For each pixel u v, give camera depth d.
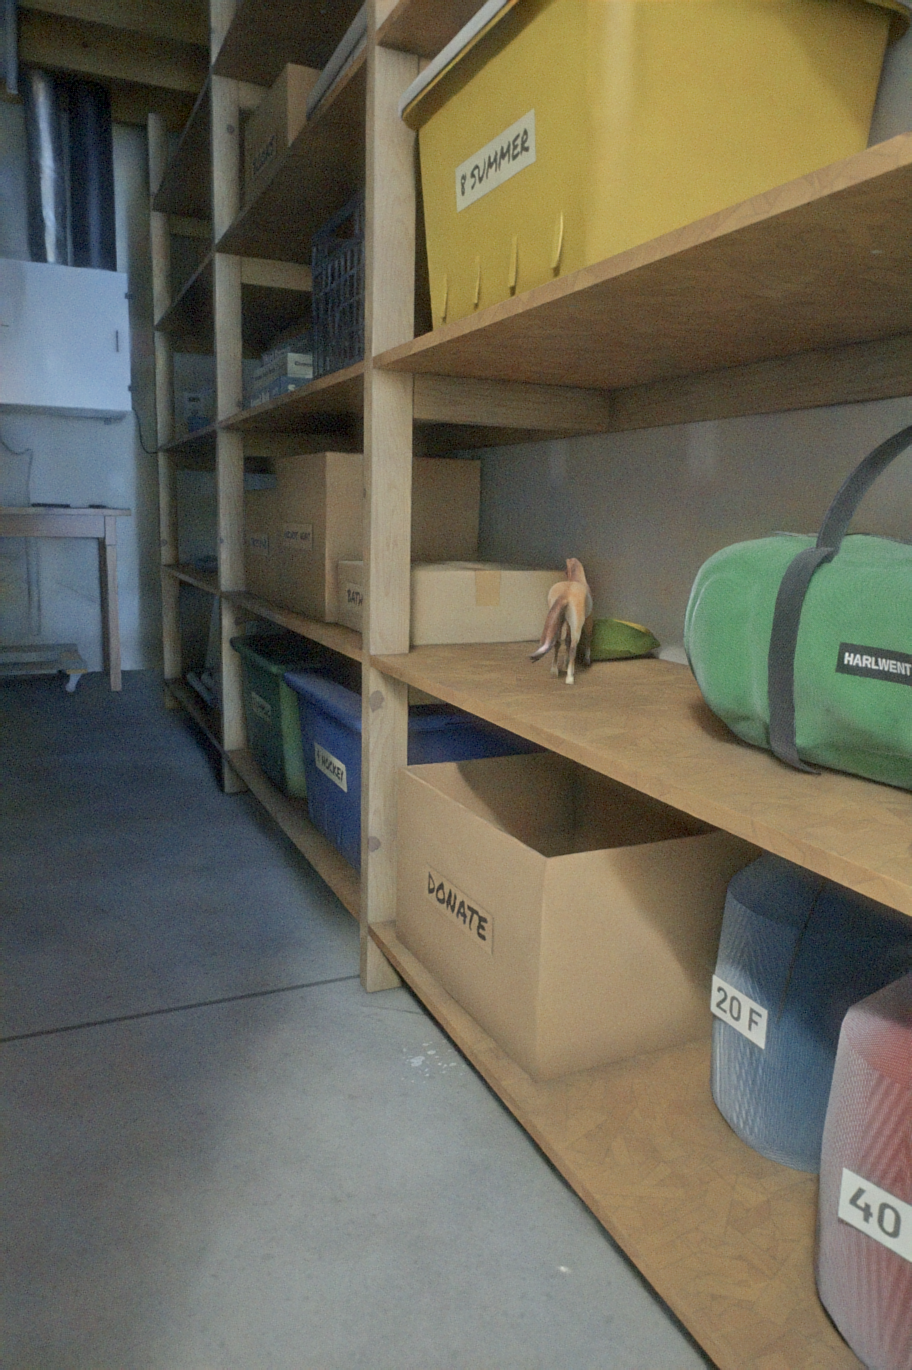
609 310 0.946
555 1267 0.986
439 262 1.243
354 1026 1.440
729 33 0.914
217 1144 1.165
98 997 1.506
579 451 1.659
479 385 1.439
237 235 2.210
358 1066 1.336
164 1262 0.981
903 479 1.054
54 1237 1.010
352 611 1.734
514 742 1.679
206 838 2.245
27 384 3.792
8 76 3.174
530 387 1.474
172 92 4.008
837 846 0.634
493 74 1.058
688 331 1.041
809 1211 0.906
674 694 1.173
